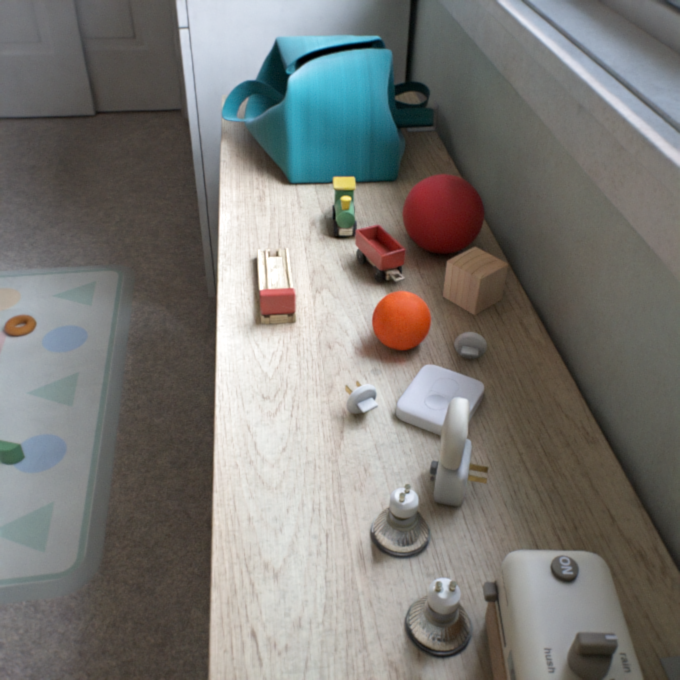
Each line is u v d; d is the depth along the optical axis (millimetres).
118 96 2893
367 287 901
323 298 881
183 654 1177
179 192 2420
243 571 583
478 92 1091
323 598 566
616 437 720
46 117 2894
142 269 2054
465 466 620
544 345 818
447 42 1243
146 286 1989
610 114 623
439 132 1330
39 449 1506
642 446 671
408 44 1542
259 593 568
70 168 2544
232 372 772
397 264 896
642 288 655
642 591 576
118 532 1359
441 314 860
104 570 1296
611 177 673
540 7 854
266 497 642
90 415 1586
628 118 602
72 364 1717
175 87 2898
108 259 2092
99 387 1657
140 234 2204
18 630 1204
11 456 1459
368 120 1083
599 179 697
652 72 680
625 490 656
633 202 636
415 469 671
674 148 556
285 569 586
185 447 1530
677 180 530
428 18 1362
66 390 1647
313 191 1097
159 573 1293
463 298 862
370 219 1034
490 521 627
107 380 1676
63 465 1474
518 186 948
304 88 1077
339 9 1424
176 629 1211
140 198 2382
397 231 1009
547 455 688
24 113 2852
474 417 726
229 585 573
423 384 739
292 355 795
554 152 829
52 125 2833
